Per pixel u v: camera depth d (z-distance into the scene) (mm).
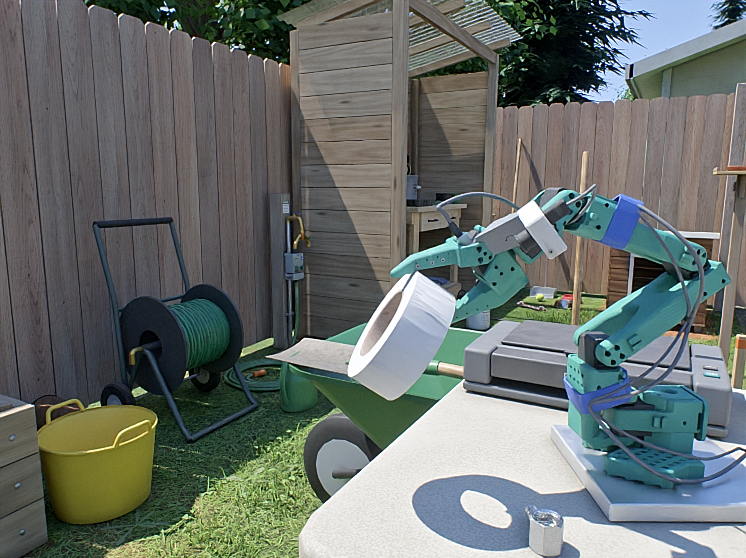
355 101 3276
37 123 2198
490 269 487
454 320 511
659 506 476
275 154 3500
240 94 3184
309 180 3511
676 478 497
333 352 1517
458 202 4803
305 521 1713
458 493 523
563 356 741
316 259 3569
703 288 479
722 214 4621
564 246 419
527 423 679
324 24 3304
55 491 1667
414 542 451
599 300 5090
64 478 1637
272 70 3409
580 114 5040
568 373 554
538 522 435
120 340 2344
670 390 550
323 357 1487
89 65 2369
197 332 2346
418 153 5090
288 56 9473
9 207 2132
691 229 4745
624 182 4944
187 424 2404
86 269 2434
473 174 4866
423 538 456
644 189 4874
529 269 5460
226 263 3196
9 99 2101
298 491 1828
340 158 3379
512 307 4777
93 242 2453
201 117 2941
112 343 2579
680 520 478
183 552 1565
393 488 532
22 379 2229
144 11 9489
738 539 457
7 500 1492
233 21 10120
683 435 528
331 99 3352
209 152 3012
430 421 684
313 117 3432
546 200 508
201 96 2930
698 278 509
